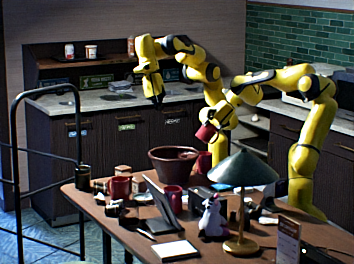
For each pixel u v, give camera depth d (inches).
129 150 198.05
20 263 139.22
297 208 117.36
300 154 113.34
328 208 175.22
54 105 188.31
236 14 234.23
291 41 216.03
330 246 96.65
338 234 100.93
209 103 143.94
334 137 170.12
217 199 99.37
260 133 219.35
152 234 100.60
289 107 187.17
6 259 173.00
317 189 178.19
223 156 147.31
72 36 205.13
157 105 125.27
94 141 191.56
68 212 192.08
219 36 232.53
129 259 120.68
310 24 207.17
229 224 104.58
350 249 95.68
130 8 213.07
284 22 218.01
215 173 91.26
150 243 97.39
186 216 107.78
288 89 120.49
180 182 123.08
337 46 197.94
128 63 215.82
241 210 93.89
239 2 233.82
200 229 101.19
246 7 235.01
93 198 115.75
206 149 212.20
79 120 147.98
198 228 102.95
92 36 208.47
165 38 124.42
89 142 190.83
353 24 191.27
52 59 199.80
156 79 123.29
